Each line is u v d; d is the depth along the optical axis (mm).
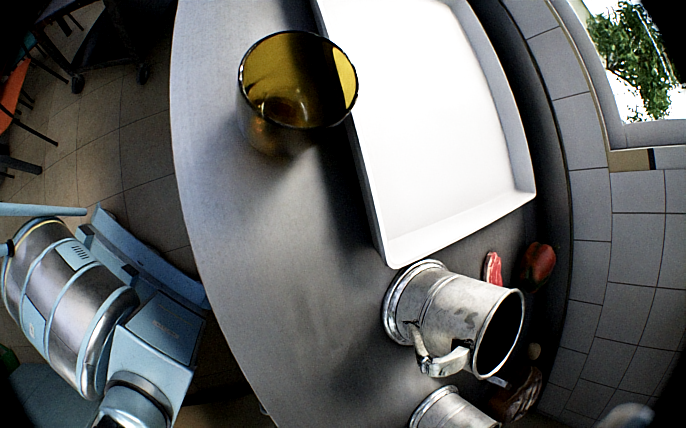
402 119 249
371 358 243
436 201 268
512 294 174
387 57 243
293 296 211
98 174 714
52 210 316
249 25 184
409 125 253
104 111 693
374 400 248
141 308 483
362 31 231
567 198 335
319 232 219
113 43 518
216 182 184
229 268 189
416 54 262
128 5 491
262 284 200
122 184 781
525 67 324
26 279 163
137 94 772
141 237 830
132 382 303
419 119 259
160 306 571
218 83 179
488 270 307
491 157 318
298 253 212
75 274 318
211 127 180
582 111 251
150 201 848
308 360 216
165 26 770
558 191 353
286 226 208
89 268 379
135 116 783
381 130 239
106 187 740
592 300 292
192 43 163
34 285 183
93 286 355
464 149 290
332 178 224
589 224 299
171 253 893
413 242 237
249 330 195
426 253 217
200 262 179
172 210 894
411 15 264
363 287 237
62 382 313
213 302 183
